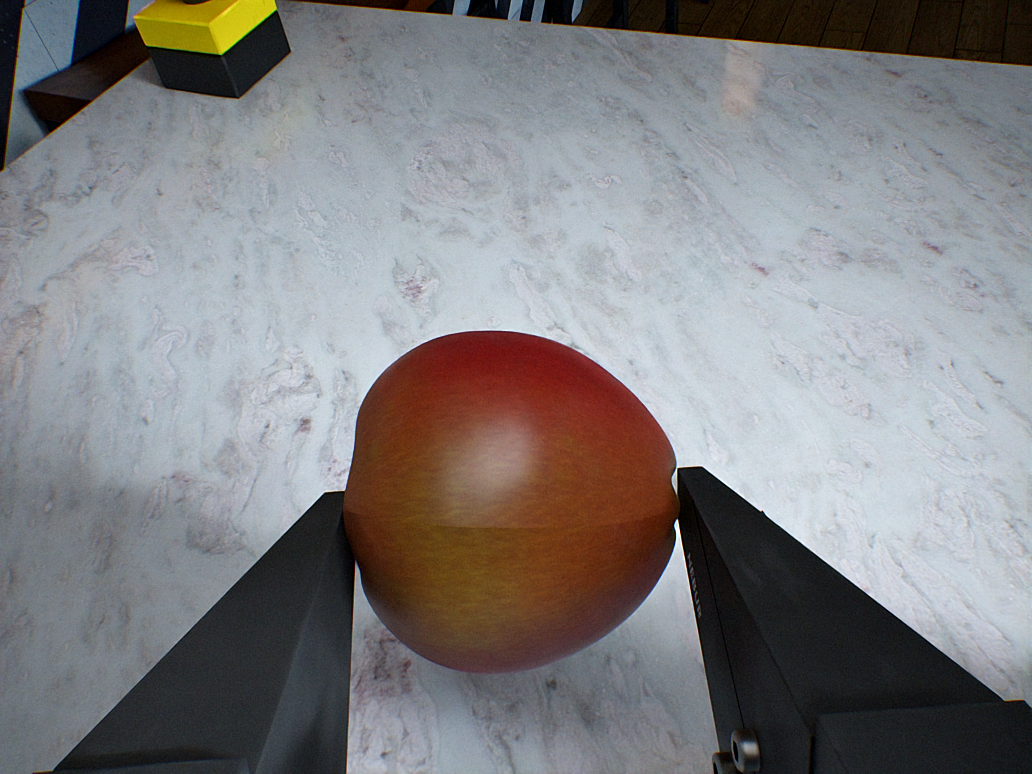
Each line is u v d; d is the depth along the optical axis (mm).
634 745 273
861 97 502
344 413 382
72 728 298
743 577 131
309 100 576
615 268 427
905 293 392
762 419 353
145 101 602
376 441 149
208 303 445
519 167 495
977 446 333
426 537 141
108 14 1088
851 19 2381
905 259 407
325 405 387
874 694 105
